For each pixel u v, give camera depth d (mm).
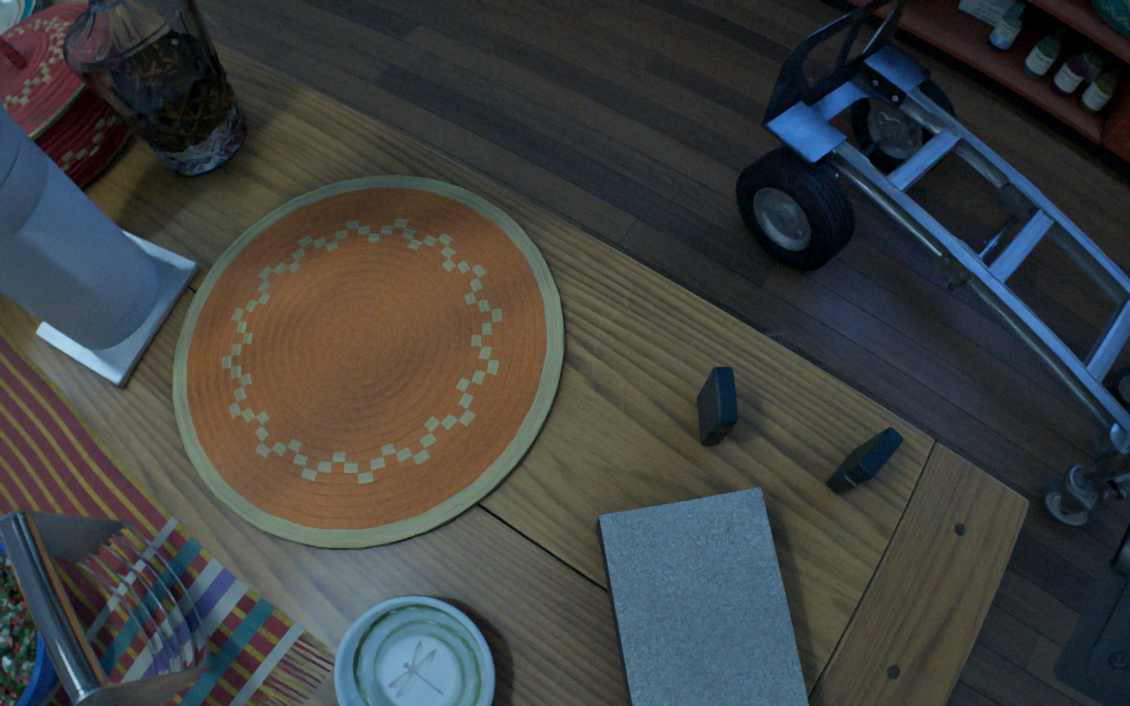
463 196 488
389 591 385
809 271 1340
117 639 362
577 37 1597
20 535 266
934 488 414
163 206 493
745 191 1259
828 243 1167
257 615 374
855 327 1292
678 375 442
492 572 392
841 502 410
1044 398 1240
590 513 406
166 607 372
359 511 398
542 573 392
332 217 482
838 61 1128
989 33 1544
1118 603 139
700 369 444
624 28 1614
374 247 470
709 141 1467
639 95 1518
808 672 370
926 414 1224
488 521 403
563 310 459
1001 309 1033
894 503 410
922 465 420
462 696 354
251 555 390
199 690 354
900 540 401
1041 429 1213
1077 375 958
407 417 422
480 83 1528
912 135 1326
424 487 406
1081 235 1073
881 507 409
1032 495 1161
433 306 453
